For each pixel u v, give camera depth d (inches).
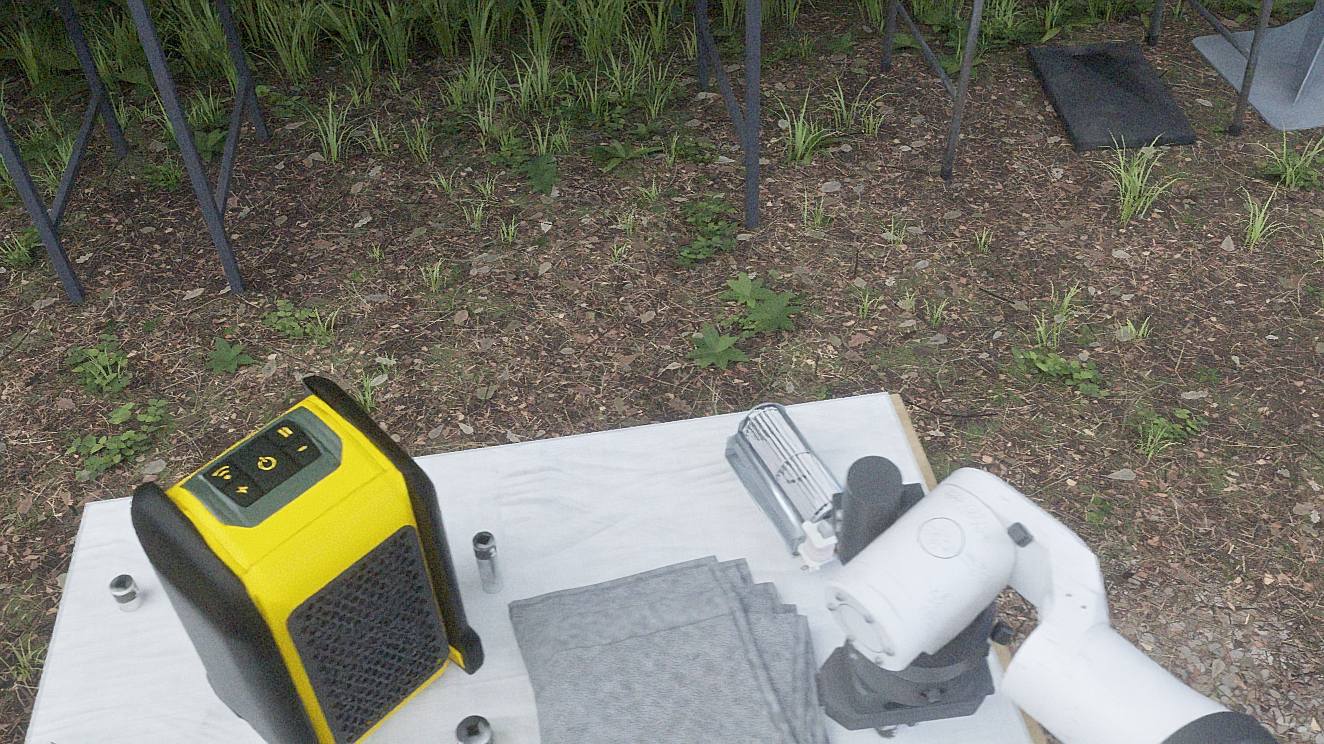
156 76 90.73
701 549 44.14
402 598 36.12
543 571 43.74
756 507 45.45
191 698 40.57
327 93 127.38
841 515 30.60
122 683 41.12
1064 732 25.96
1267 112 117.29
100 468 89.22
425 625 37.59
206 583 32.00
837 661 35.11
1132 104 117.79
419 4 130.06
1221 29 114.15
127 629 42.72
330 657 35.53
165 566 32.89
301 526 33.01
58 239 101.16
